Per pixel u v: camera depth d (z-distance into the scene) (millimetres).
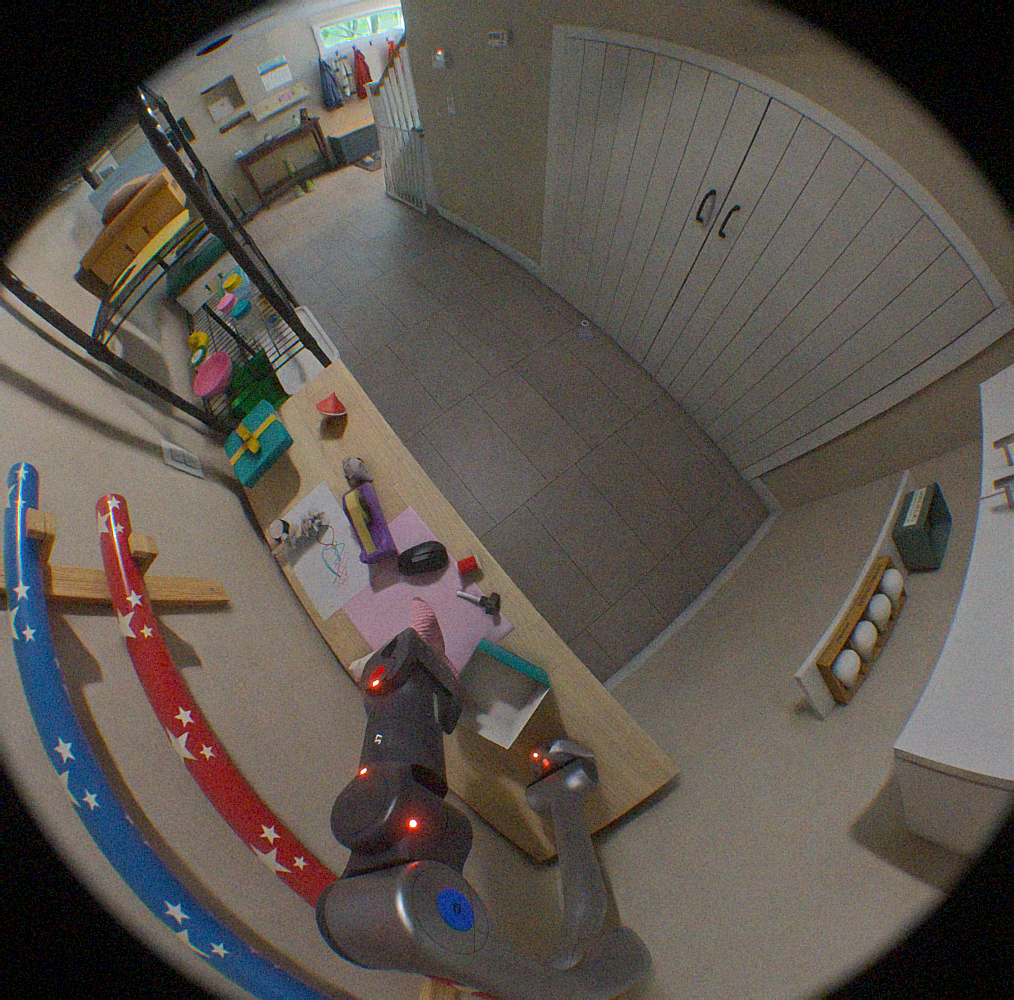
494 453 1612
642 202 902
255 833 148
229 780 169
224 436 717
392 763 174
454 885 104
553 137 862
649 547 1530
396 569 626
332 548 633
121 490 290
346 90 1390
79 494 199
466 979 57
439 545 620
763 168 469
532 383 1682
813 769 354
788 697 568
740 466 1545
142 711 170
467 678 586
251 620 455
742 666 815
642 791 539
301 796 284
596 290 1518
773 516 1488
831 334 709
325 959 86
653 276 1173
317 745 387
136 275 248
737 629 1003
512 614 612
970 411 367
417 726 225
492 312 1773
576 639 1457
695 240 881
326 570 624
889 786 190
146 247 269
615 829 570
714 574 1505
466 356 1715
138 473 342
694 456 1613
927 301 336
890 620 437
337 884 91
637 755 557
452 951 61
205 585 380
